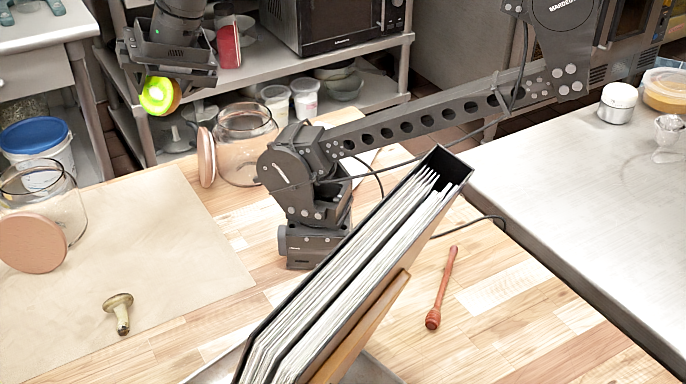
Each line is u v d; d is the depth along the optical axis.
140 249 0.939
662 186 1.069
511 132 2.857
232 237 0.960
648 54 2.919
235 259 0.922
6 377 0.765
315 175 0.825
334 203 0.859
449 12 2.629
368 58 3.412
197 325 0.827
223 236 0.960
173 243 0.949
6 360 0.785
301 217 0.876
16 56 1.757
